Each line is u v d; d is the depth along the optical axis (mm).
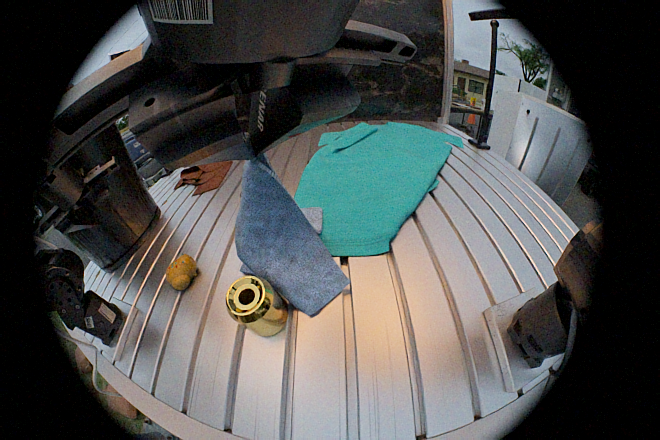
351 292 175
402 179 291
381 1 306
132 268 235
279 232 164
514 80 1139
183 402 93
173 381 107
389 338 134
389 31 51
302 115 55
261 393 109
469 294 142
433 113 601
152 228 314
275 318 140
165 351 132
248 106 615
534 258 139
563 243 130
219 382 114
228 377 119
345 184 314
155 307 175
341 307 165
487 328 111
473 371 89
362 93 582
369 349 130
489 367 84
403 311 160
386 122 622
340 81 61
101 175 135
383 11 336
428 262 182
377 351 128
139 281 211
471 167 321
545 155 487
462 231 203
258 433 80
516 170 299
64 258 80
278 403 102
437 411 75
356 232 230
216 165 495
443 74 472
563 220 157
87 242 171
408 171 299
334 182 323
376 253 201
